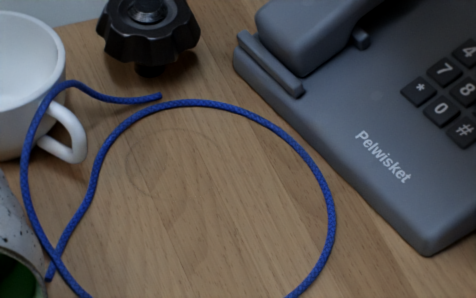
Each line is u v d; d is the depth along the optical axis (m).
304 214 0.645
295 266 0.620
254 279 0.613
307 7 0.674
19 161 0.665
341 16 0.667
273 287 0.609
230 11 0.765
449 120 0.648
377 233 0.638
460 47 0.672
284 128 0.691
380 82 0.674
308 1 0.676
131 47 0.678
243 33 0.701
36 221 0.611
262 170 0.667
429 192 0.627
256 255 0.624
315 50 0.671
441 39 0.683
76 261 0.617
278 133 0.684
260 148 0.679
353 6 0.668
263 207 0.648
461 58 0.668
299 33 0.666
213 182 0.659
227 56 0.734
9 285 0.582
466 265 0.624
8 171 0.660
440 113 0.649
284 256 0.624
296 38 0.665
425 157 0.640
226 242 0.629
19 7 0.836
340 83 0.680
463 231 0.627
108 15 0.686
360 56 0.688
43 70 0.679
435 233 0.614
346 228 0.639
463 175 0.629
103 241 0.627
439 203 0.622
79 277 0.610
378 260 0.624
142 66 0.711
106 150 0.669
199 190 0.655
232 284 0.610
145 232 0.632
